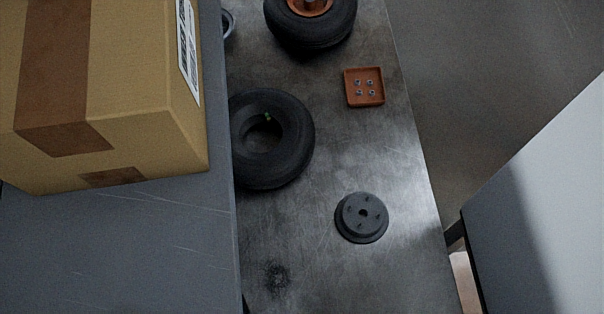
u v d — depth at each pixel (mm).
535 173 714
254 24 1266
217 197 397
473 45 2293
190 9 426
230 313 359
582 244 614
